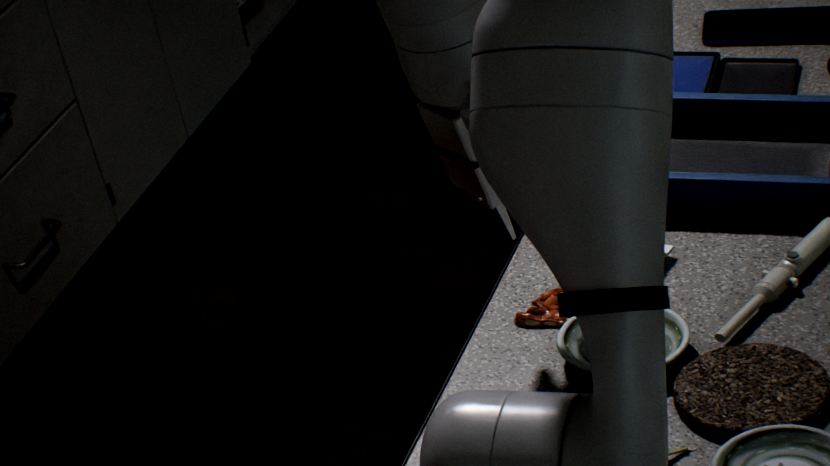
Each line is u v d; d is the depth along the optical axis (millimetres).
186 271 3161
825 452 1258
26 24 2817
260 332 2979
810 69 1742
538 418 842
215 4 3426
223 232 3254
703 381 1342
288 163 3429
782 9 1836
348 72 3709
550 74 833
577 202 830
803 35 1783
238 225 3267
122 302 3105
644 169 842
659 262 855
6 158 2797
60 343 3024
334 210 3268
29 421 2852
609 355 828
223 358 2931
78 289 3156
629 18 838
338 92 3642
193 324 3023
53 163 2930
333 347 2919
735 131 1641
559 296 857
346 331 2951
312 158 3434
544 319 1444
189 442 2759
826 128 1614
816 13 1819
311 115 3576
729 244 1510
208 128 3579
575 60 831
